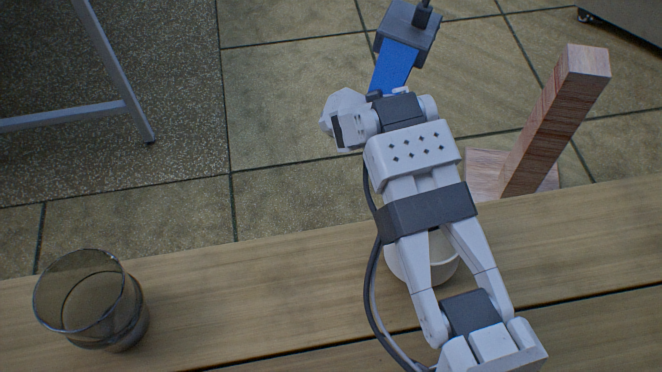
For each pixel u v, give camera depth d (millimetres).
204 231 1608
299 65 1999
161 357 529
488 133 1830
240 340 539
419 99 332
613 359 532
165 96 1908
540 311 558
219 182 1706
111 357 529
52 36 2076
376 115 324
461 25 2130
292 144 1793
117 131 1818
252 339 540
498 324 276
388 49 377
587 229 613
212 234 1603
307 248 597
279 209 1653
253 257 590
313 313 555
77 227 1612
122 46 2048
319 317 553
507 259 591
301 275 579
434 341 293
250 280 575
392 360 529
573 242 603
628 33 2113
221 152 1772
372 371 523
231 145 1789
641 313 558
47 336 540
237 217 1636
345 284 573
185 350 533
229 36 2084
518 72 1988
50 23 2118
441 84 1951
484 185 1675
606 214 624
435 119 331
